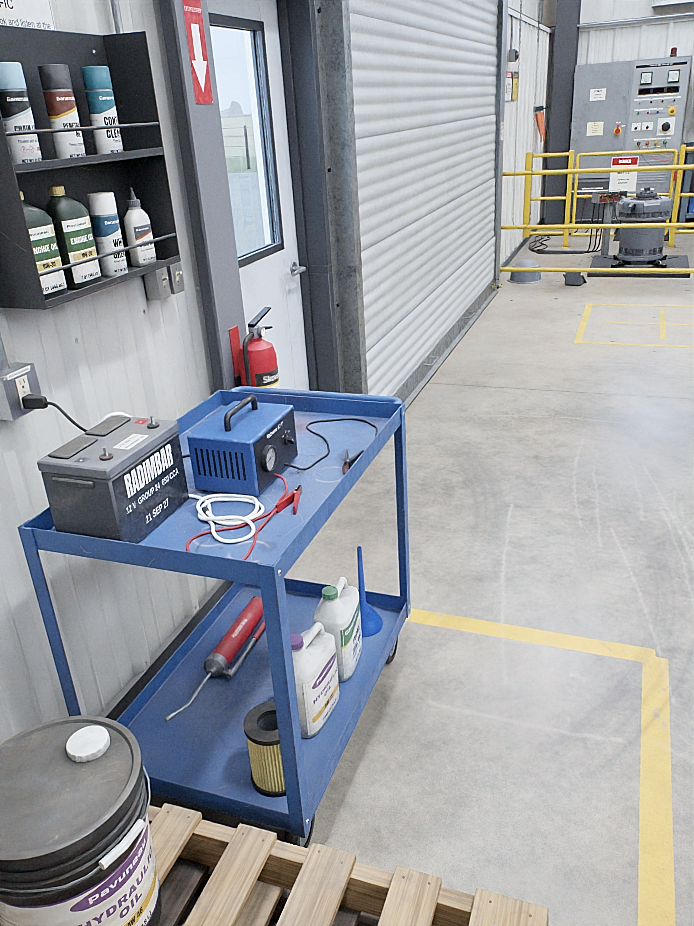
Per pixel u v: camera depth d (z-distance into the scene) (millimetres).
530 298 6835
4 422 1769
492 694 2327
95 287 1824
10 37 1684
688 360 5042
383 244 3983
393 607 2470
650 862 1802
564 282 7330
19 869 1187
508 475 3665
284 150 3260
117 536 1567
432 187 4836
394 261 4208
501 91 6448
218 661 2190
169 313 2382
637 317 6059
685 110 9621
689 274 7164
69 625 2080
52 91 1719
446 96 4957
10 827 1236
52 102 1729
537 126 9360
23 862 1181
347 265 3570
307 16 3063
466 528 3233
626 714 2225
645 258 7469
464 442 4048
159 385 2335
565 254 8590
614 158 8440
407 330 4542
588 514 3283
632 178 8462
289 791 1675
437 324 5210
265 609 1473
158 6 2163
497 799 1981
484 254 6564
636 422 4159
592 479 3577
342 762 2120
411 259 4498
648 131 9442
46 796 1285
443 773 2066
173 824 1659
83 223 1821
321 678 1957
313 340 3642
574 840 1863
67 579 2054
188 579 2607
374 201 3831
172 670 2249
